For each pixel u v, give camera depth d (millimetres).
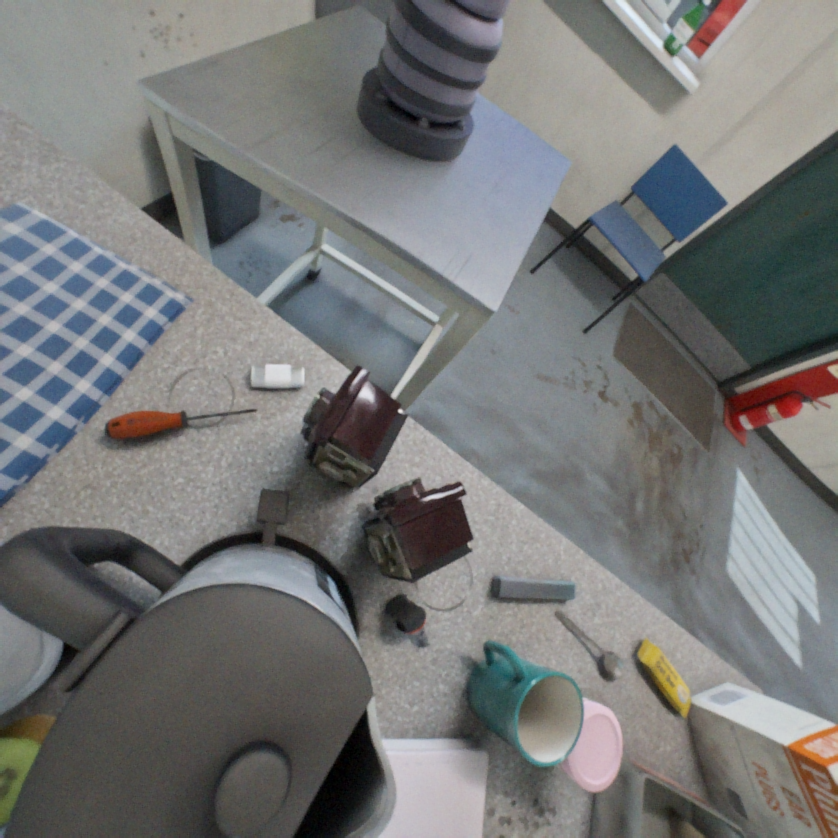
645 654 440
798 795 354
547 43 1544
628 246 1660
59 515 284
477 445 1525
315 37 584
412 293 1658
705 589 1763
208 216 1261
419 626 334
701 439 2141
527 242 579
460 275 497
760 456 2390
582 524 1591
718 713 414
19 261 329
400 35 431
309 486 375
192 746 114
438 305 1688
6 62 784
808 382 2008
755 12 1250
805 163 1417
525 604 415
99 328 337
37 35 794
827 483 2443
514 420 1632
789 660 1834
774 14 1238
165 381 353
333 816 140
